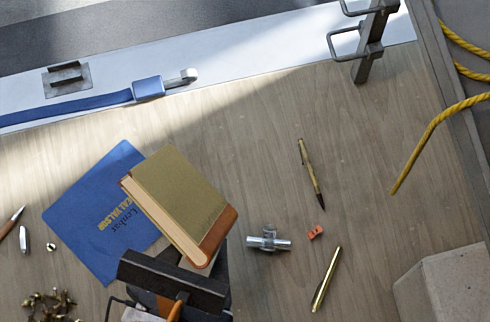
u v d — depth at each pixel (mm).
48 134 1434
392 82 1461
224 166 1415
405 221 1383
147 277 887
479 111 975
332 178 1407
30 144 1429
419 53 1479
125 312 917
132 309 916
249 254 1368
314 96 1453
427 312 1132
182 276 885
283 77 1465
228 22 2141
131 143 1428
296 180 1406
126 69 1469
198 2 2159
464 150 948
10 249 1371
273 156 1420
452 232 1377
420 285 1139
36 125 1437
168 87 1453
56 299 1326
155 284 888
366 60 1362
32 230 1381
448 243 1371
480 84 986
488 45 1002
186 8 2154
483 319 1085
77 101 1448
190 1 2160
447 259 1111
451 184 1403
